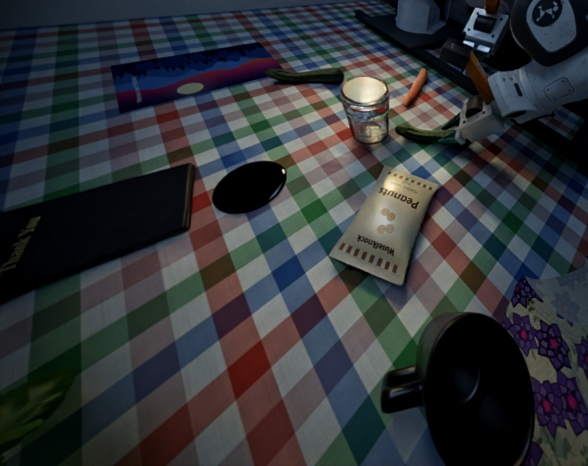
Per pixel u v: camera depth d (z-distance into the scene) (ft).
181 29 1.991
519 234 1.144
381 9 3.236
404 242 0.943
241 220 0.980
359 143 1.397
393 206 1.031
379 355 0.756
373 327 0.803
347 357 0.741
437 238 1.062
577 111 2.036
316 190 1.133
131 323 0.716
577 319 0.916
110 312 0.725
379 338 0.785
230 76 1.646
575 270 1.055
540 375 0.760
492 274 0.990
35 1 1.625
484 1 1.487
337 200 1.114
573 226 1.228
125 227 0.864
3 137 1.066
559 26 0.778
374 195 1.071
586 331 0.887
